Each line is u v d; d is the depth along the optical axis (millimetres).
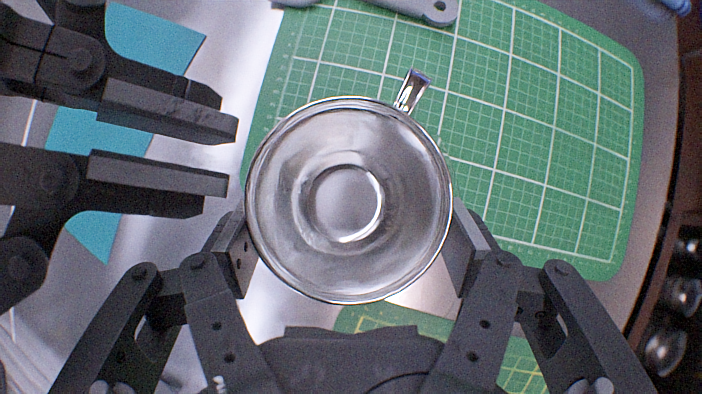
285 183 149
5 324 236
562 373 61
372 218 166
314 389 52
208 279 76
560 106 214
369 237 163
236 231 98
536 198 217
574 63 212
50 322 233
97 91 51
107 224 224
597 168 215
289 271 111
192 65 220
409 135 115
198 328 56
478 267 87
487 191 218
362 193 166
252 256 111
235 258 94
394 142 136
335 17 214
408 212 151
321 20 214
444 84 215
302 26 215
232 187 223
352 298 106
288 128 110
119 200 58
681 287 728
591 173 216
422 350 59
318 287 111
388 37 214
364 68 216
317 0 207
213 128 71
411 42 214
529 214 218
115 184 57
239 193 223
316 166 162
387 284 111
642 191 218
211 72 220
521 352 223
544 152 216
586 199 217
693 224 737
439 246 105
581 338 56
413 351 59
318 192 165
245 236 104
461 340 54
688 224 764
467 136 216
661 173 216
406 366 56
